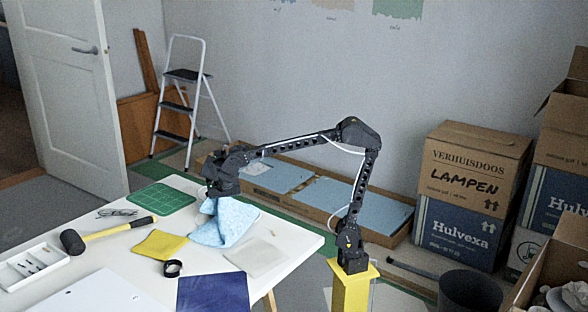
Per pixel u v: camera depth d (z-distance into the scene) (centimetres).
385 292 265.3
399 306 256.2
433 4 283.4
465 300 239.1
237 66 389.5
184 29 409.7
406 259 283.2
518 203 285.7
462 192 270.7
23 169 379.9
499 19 265.9
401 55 305.4
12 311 144.2
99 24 278.3
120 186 325.0
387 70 314.4
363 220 313.7
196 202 200.0
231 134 421.6
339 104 345.0
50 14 300.6
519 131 280.3
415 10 290.6
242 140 416.2
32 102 348.0
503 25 265.8
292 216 327.5
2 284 151.1
